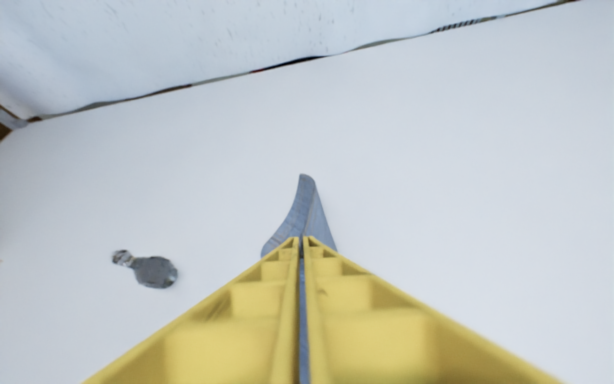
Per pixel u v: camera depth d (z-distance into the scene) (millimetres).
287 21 476
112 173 411
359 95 411
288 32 492
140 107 540
